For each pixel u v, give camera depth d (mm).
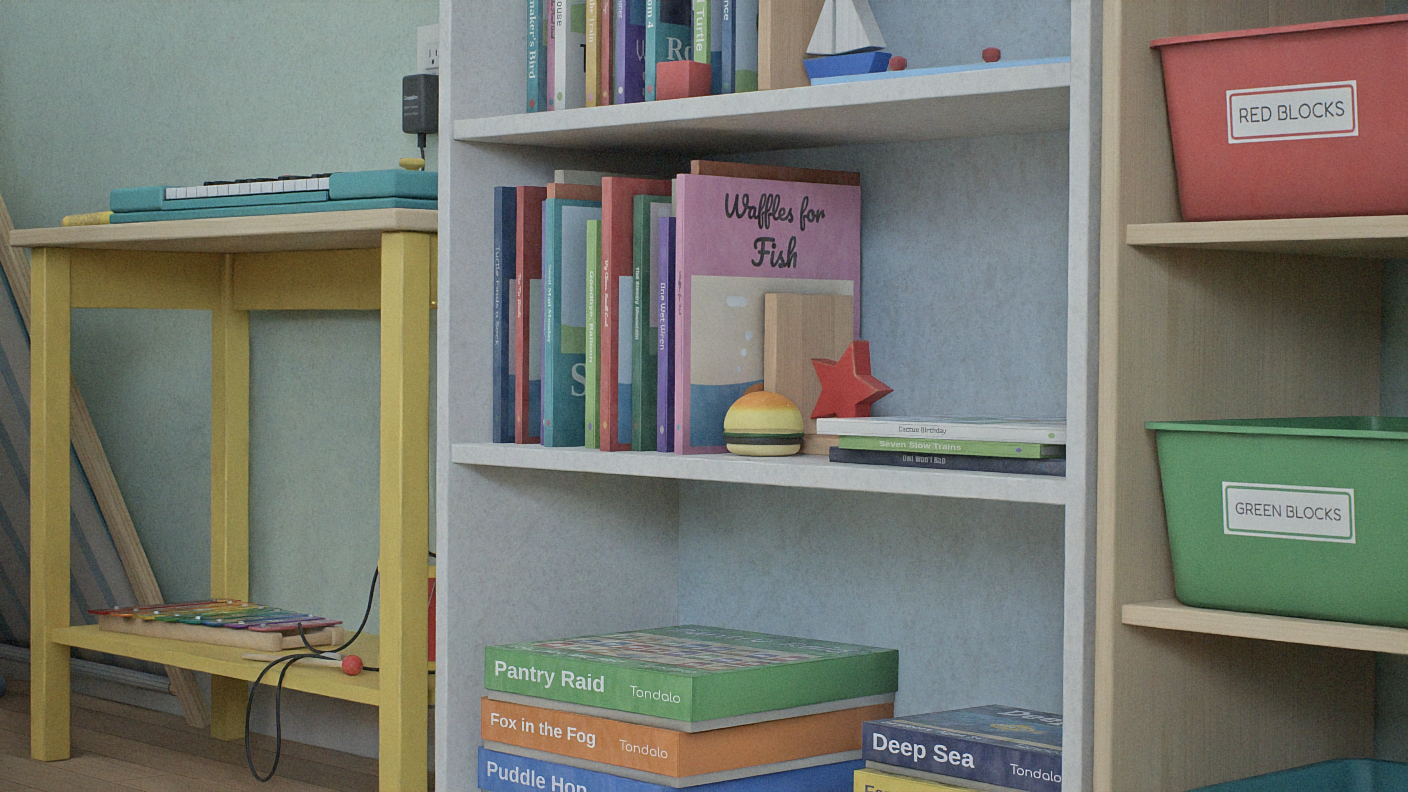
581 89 2262
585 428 2215
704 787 2116
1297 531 1593
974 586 2204
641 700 2118
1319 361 1849
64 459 2860
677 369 2108
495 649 2254
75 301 2876
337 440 2964
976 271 2198
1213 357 1755
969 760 1939
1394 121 1543
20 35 3530
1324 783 1831
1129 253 1684
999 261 2178
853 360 2140
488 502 2319
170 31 3232
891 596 2277
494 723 2262
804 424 2181
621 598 2437
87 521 3082
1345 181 1574
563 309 2230
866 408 2151
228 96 3131
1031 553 2156
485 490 2316
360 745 2913
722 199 2130
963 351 2210
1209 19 1742
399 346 2337
